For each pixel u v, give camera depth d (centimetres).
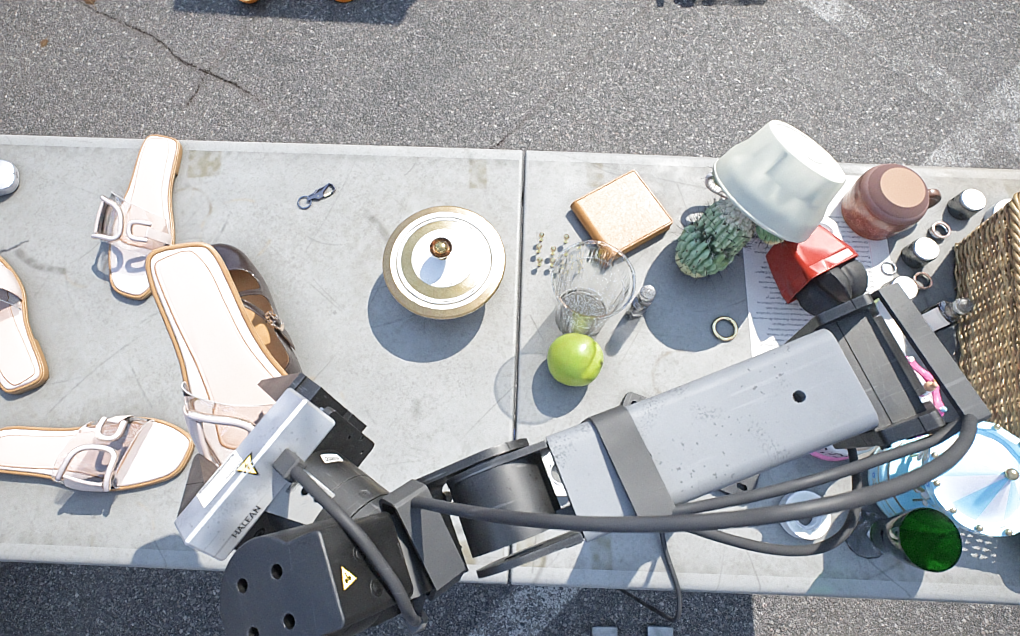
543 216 85.6
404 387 78.3
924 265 82.3
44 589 139.8
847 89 180.7
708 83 181.3
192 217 85.7
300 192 86.8
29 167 88.2
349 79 181.9
